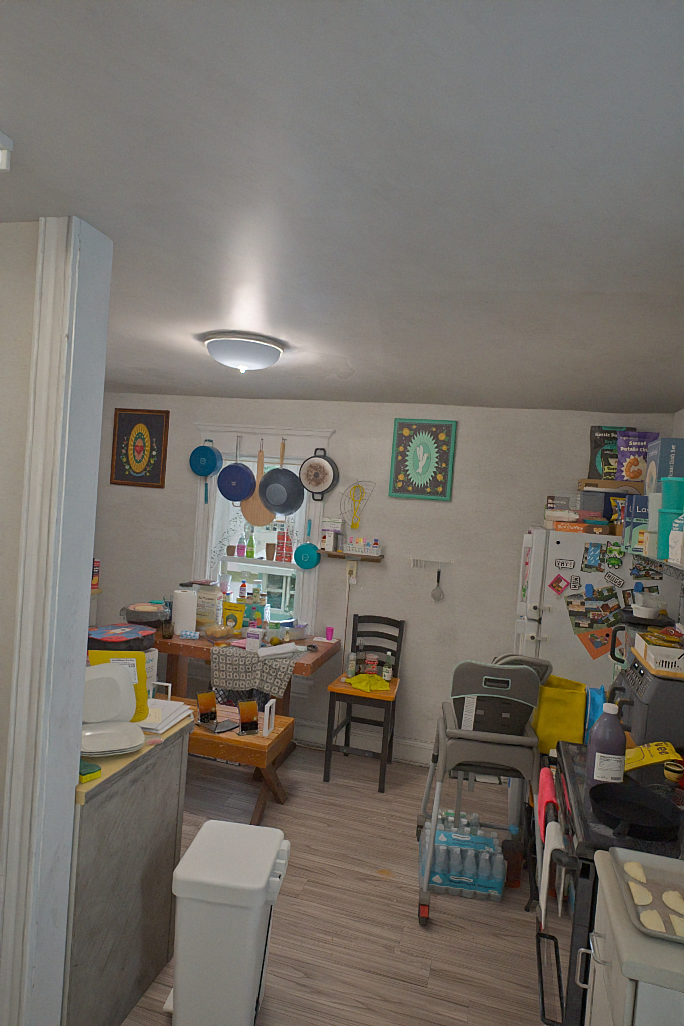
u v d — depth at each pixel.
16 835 1.638
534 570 3.255
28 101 1.090
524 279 1.750
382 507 4.283
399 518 4.252
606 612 3.162
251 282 1.970
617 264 1.595
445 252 1.600
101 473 4.881
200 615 4.192
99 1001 1.914
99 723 2.142
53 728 1.640
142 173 1.323
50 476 1.592
